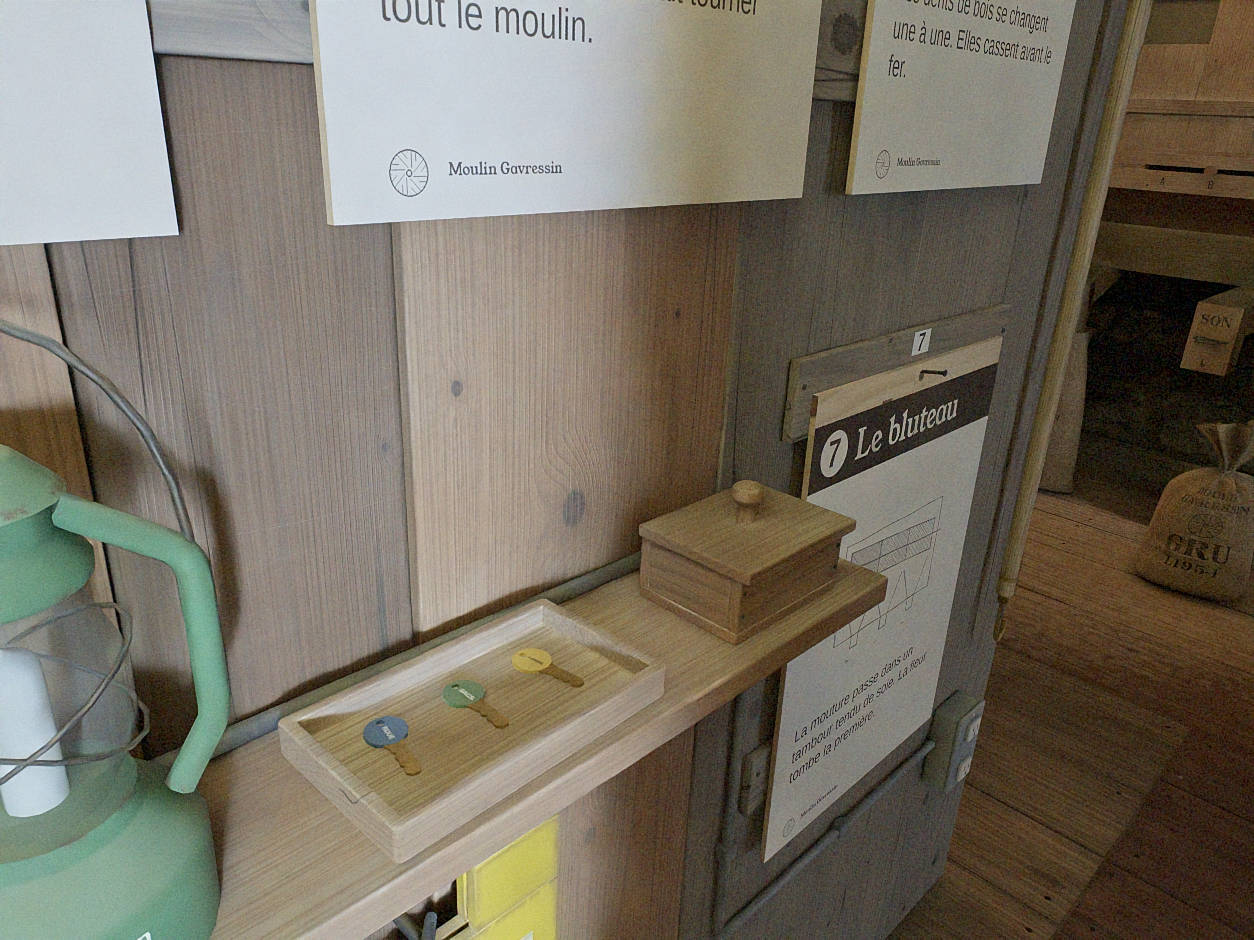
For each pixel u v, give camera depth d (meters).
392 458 0.512
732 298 0.699
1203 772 1.926
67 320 0.381
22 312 0.365
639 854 0.841
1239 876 1.661
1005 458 1.226
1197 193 2.696
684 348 0.671
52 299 0.372
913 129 0.760
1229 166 2.625
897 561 1.010
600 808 0.772
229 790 0.456
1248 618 2.550
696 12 0.546
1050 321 1.195
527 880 0.647
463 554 0.574
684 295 0.653
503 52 0.459
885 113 0.723
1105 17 1.035
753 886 1.045
